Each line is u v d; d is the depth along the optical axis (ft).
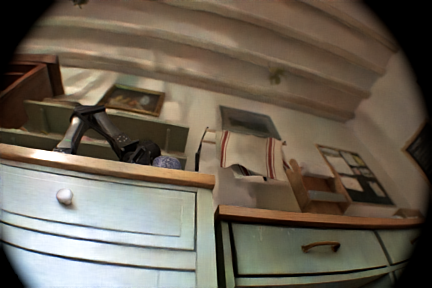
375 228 2.166
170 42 6.409
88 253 1.014
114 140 2.229
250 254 1.589
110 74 6.789
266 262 1.566
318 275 1.734
